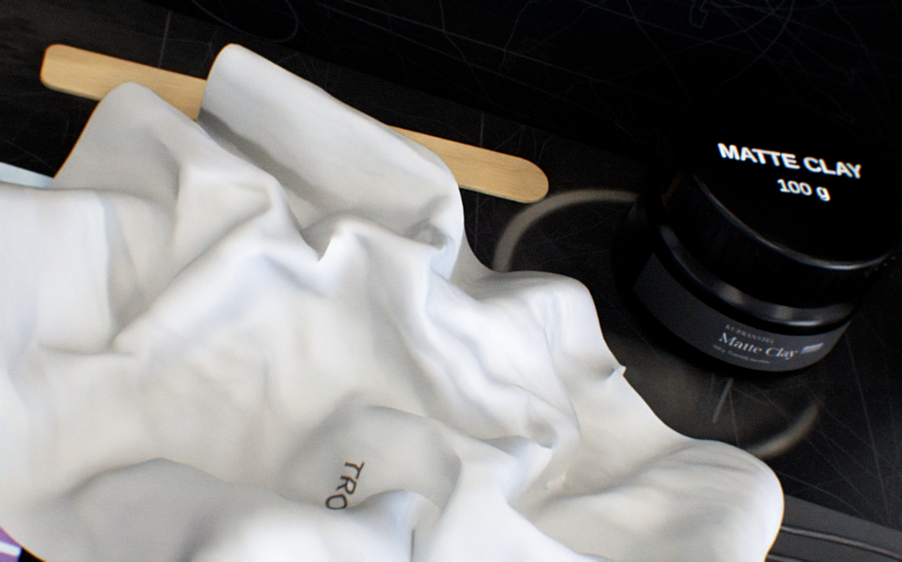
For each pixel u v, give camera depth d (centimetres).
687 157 49.4
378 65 55.7
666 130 56.5
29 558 40.3
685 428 49.7
